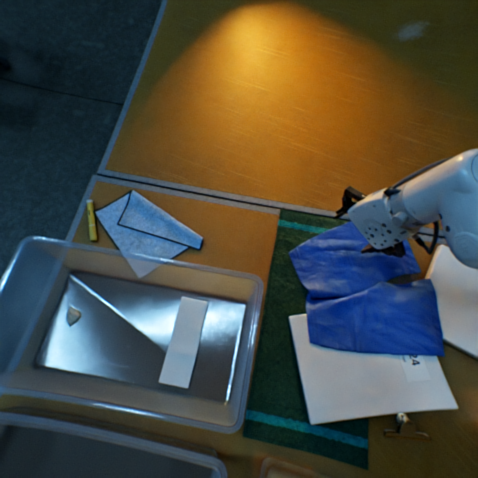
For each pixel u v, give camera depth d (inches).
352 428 28.34
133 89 41.62
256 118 40.13
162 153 38.31
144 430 28.39
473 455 28.18
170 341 30.61
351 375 28.72
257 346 30.60
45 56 91.15
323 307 30.64
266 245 34.32
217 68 42.89
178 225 34.57
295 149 38.57
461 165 16.65
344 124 39.82
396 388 28.20
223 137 39.15
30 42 92.51
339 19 45.85
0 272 70.21
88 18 96.19
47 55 91.29
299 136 39.21
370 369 28.80
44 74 89.10
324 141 38.96
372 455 27.86
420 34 44.61
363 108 40.66
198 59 43.41
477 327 30.67
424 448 28.14
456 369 30.22
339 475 27.37
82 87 87.88
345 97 41.26
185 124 39.78
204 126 39.69
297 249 33.91
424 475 27.58
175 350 30.27
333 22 45.68
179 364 29.91
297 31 45.17
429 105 40.74
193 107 40.68
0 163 79.51
